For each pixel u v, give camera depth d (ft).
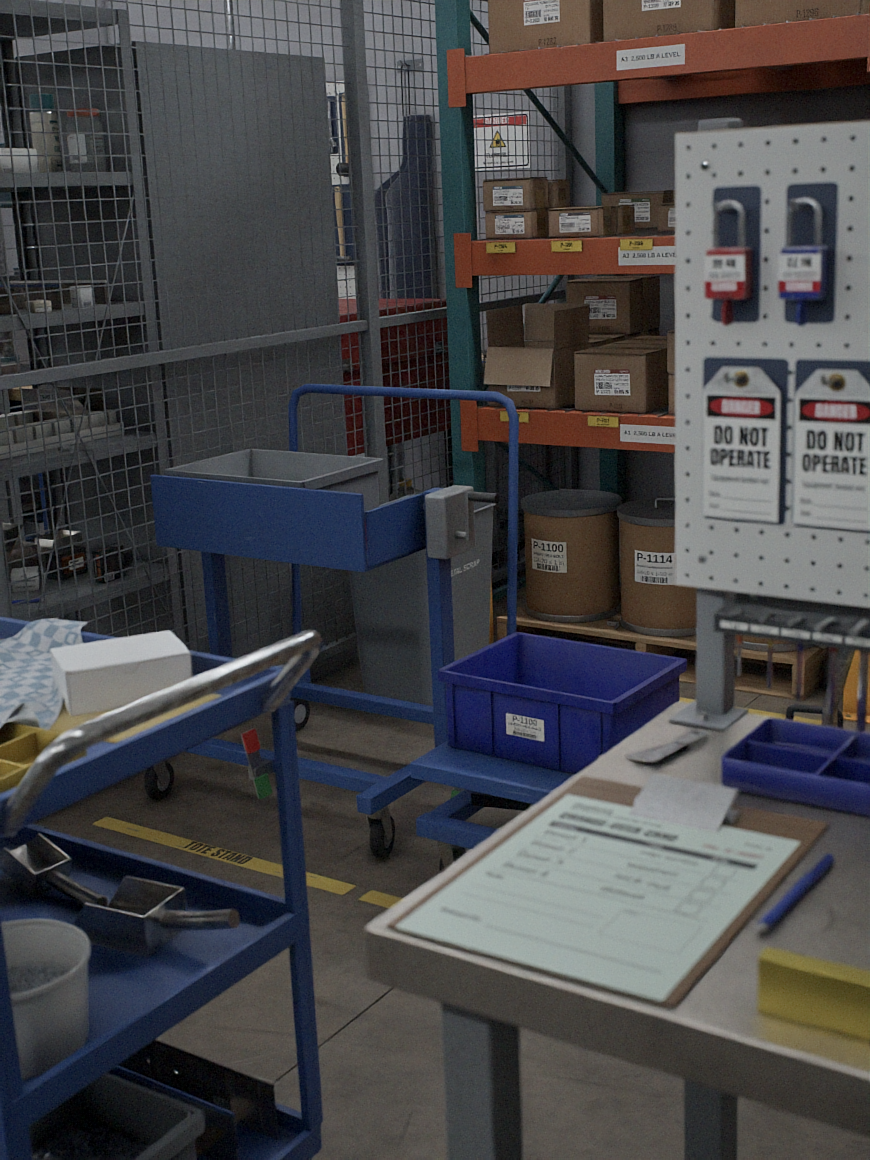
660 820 4.020
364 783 10.696
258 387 13.386
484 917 3.523
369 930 3.526
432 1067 8.038
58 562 12.347
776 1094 2.986
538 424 14.237
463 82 13.793
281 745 5.841
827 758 4.236
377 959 3.532
